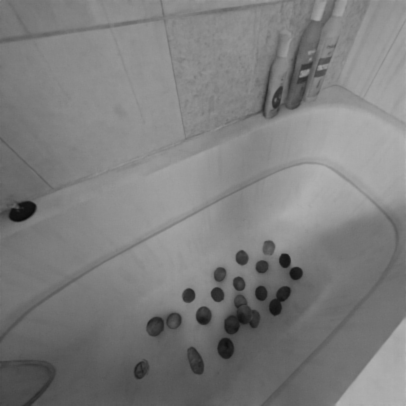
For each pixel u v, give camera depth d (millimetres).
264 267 748
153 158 440
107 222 438
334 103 600
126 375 606
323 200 812
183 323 693
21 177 338
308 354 434
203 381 609
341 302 590
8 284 382
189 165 469
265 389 434
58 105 303
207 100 441
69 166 370
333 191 765
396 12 485
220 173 551
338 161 702
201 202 588
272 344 654
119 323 673
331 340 410
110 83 322
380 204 638
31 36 246
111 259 521
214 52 382
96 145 372
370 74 582
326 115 609
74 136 342
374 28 532
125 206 439
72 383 538
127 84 336
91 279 521
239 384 568
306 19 447
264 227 902
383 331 297
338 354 335
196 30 341
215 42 371
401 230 579
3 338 419
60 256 420
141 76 340
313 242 865
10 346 434
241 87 469
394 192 592
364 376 249
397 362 256
